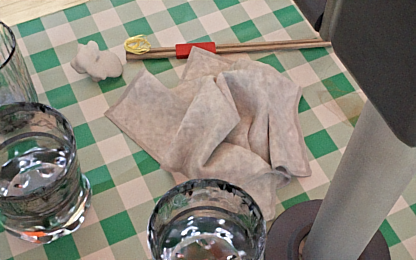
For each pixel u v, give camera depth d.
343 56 0.284
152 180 0.546
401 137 0.267
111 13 0.646
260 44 0.620
